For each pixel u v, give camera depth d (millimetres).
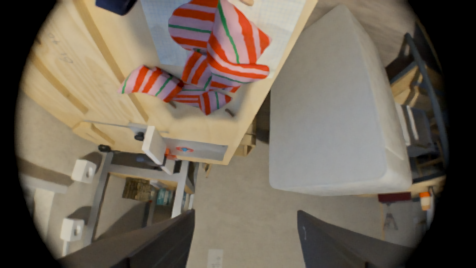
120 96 340
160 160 611
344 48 784
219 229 1934
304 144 829
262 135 2396
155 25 213
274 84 1134
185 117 441
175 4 186
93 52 234
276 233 1993
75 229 641
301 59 998
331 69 816
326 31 897
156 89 325
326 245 76
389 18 884
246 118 416
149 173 876
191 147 665
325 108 790
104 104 376
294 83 992
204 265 1788
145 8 192
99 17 202
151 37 230
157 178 873
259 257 1882
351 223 2135
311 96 872
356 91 690
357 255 54
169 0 182
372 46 895
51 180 540
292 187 815
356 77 704
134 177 924
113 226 1027
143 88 320
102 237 903
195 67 269
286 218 2065
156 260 70
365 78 671
